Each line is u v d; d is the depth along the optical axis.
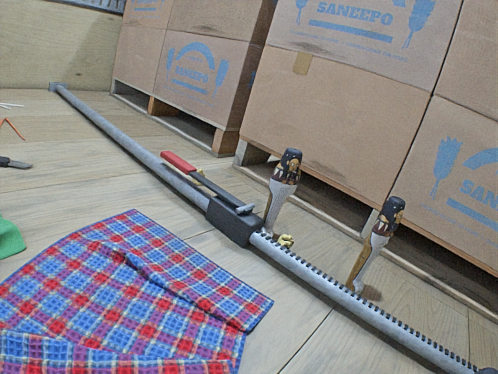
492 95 0.455
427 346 0.353
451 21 0.476
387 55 0.584
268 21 0.839
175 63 1.065
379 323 0.396
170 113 1.307
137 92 1.746
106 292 0.342
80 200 0.515
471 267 0.739
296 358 0.336
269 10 0.816
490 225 0.489
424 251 0.758
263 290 0.449
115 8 1.344
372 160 0.651
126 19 1.297
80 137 0.806
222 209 0.560
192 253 0.481
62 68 1.289
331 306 0.452
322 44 0.681
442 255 0.765
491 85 0.452
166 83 1.119
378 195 0.653
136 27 1.237
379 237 0.451
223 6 0.868
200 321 0.352
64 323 0.274
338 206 0.852
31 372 0.203
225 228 0.563
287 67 0.758
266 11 0.809
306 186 0.984
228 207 0.559
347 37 0.635
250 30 0.817
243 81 0.894
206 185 0.596
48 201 0.474
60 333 0.260
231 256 0.510
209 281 0.429
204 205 0.600
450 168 0.535
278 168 0.542
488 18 0.424
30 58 1.126
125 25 1.308
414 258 0.665
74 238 0.411
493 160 0.472
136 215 0.531
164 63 1.113
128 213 0.528
